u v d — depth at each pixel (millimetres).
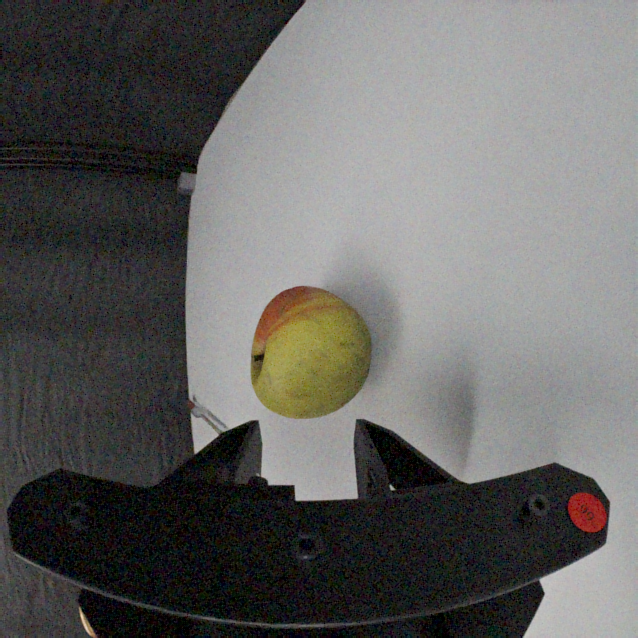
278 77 288
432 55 128
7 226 398
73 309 491
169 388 601
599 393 79
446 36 117
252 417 323
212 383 452
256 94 340
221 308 408
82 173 492
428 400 144
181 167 583
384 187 167
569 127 80
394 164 159
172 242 617
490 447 115
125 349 545
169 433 593
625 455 67
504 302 113
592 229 80
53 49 212
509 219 109
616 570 56
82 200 498
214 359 439
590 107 70
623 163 66
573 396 87
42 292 451
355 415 188
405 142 151
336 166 203
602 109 67
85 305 507
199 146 574
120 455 523
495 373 115
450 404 133
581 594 64
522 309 106
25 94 265
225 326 393
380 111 165
